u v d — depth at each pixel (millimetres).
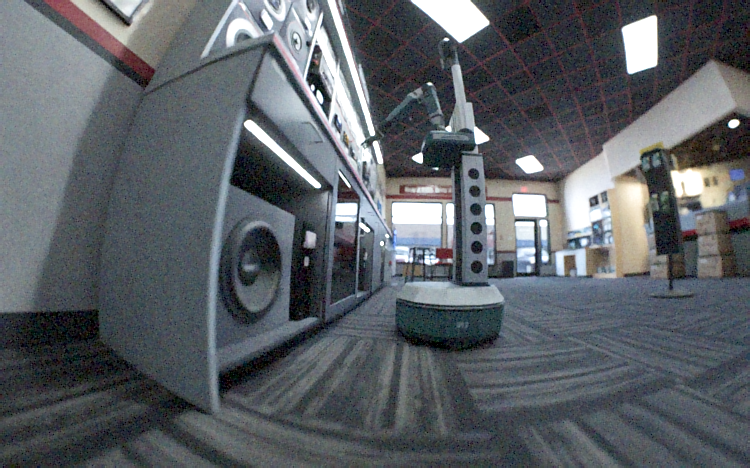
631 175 4627
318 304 977
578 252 5952
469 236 1074
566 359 625
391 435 365
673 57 1660
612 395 341
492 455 279
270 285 735
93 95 397
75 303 379
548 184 8065
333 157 1052
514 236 7984
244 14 708
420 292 1008
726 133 1652
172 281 406
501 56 3127
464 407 453
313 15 1332
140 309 413
